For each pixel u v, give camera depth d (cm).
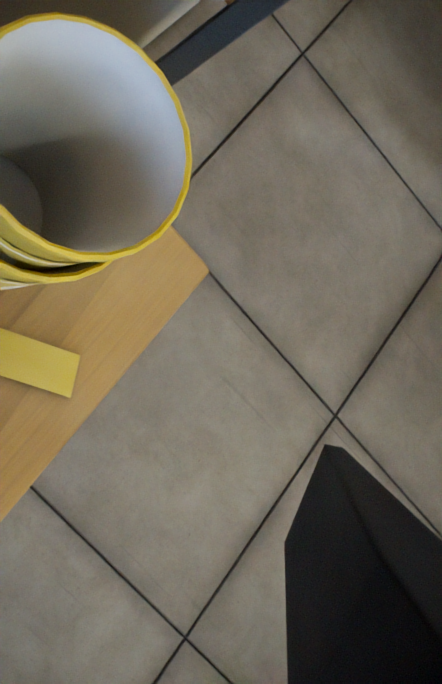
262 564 146.4
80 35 31.1
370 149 170.9
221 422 146.7
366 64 173.6
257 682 142.7
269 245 156.4
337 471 7.6
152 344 142.8
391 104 175.2
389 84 175.7
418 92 179.1
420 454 165.5
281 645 145.8
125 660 133.0
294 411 153.7
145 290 43.2
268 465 149.7
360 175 168.7
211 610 140.8
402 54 178.6
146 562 136.8
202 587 140.6
